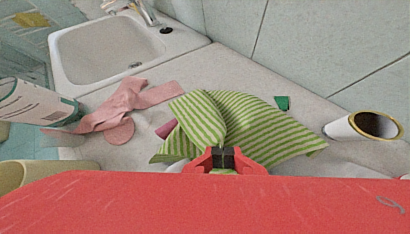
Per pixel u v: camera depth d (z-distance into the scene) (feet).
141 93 0.900
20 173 0.498
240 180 0.187
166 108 0.818
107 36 1.911
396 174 0.518
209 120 0.503
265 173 0.229
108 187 0.182
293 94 0.774
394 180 0.179
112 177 0.203
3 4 4.278
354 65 0.535
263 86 0.831
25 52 5.409
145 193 0.169
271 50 0.798
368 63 0.498
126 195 0.167
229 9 0.826
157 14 1.637
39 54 5.739
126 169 0.640
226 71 0.943
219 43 1.145
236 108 0.660
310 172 0.538
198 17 1.147
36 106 0.625
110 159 0.676
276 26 0.671
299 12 0.553
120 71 1.778
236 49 1.052
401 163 0.536
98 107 0.869
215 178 0.194
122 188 0.179
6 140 4.080
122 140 0.717
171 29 1.344
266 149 0.539
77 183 0.193
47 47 5.534
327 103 0.719
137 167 0.639
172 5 1.354
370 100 0.579
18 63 4.687
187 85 0.907
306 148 0.533
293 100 0.752
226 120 0.671
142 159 0.658
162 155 0.423
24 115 0.624
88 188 0.182
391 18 0.388
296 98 0.757
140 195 0.166
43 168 0.447
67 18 5.254
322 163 0.534
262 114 0.592
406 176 0.457
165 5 1.479
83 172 0.222
